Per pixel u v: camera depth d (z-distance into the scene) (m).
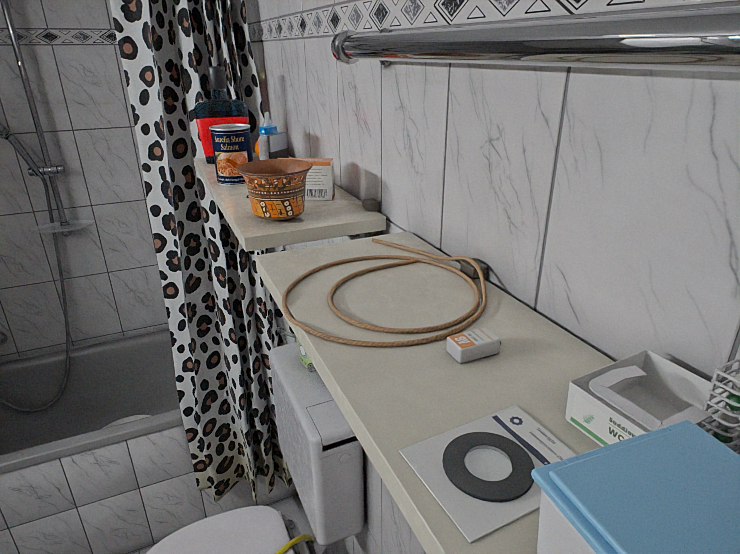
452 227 0.699
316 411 1.251
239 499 2.088
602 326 0.483
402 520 1.099
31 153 1.922
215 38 1.445
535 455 0.357
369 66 0.850
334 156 1.086
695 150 0.372
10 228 1.985
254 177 0.797
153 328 2.376
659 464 0.260
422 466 0.349
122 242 2.176
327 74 1.038
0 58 1.780
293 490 2.194
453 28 0.498
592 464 0.260
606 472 0.255
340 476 1.237
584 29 0.348
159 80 1.426
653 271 0.422
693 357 0.402
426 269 0.666
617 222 0.446
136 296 2.287
